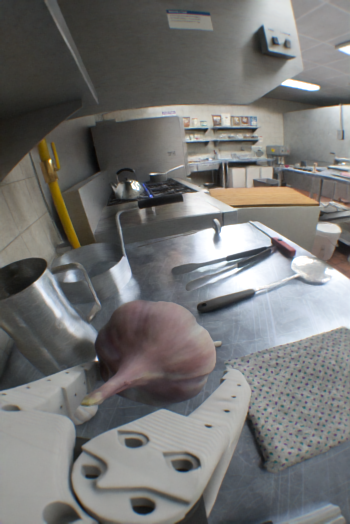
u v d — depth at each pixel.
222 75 0.543
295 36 0.444
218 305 0.384
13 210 0.460
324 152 3.660
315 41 1.142
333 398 0.182
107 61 0.450
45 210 0.670
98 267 0.584
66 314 0.260
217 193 1.714
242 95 0.597
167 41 0.439
